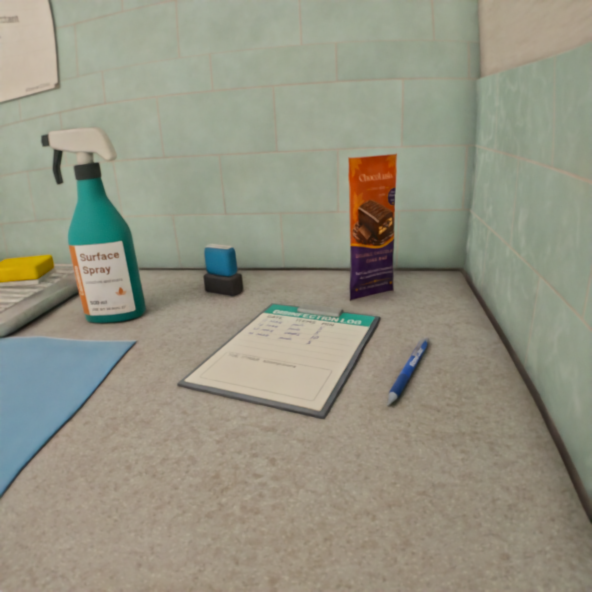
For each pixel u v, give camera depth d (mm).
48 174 791
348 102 665
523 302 444
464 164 670
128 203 788
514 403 386
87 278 572
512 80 450
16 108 750
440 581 232
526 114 417
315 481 315
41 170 791
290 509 293
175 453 350
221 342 527
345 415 384
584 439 290
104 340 543
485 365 449
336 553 258
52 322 611
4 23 689
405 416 379
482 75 606
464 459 326
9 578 238
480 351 476
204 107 702
